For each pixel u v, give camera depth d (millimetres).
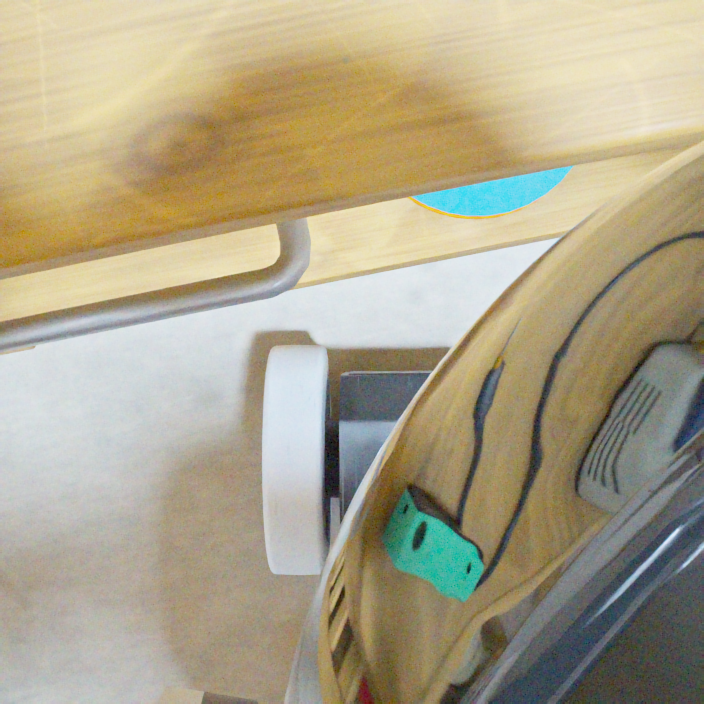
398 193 392
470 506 77
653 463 66
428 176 379
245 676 1283
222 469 1283
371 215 1118
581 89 377
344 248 1119
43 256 382
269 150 379
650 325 74
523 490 73
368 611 83
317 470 1081
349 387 1092
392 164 378
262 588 1282
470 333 96
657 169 96
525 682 66
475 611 71
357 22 378
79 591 1287
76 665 1287
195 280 1122
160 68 380
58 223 381
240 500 1282
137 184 380
